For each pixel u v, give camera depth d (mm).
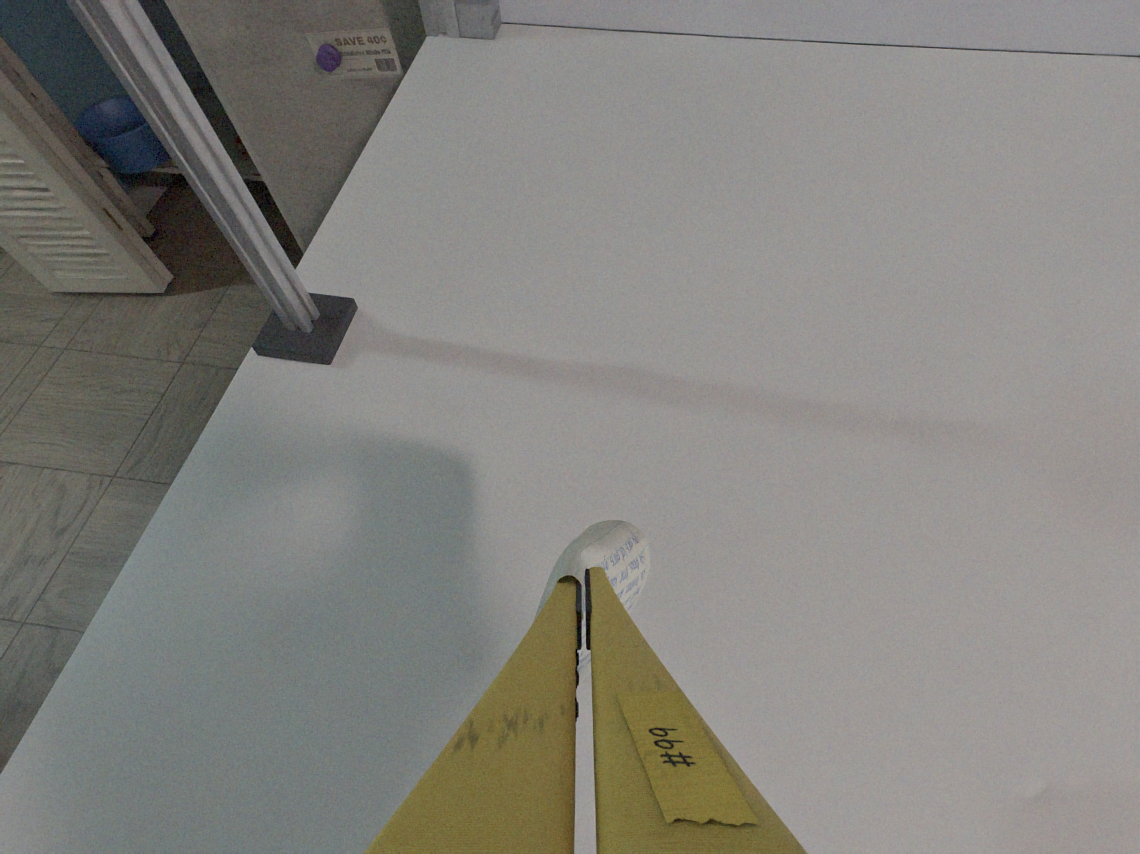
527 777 77
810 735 323
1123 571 362
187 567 381
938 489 392
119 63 295
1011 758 315
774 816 71
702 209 535
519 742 84
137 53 290
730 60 652
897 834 300
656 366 449
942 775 312
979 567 365
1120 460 398
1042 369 436
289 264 424
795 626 351
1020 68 624
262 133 957
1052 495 387
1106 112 582
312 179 1019
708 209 534
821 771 314
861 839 299
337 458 418
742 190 545
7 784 324
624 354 456
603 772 79
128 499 1276
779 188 545
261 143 974
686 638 350
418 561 378
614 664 106
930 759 316
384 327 477
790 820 304
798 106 606
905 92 611
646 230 523
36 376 1450
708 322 469
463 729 88
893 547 373
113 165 1422
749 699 332
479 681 341
